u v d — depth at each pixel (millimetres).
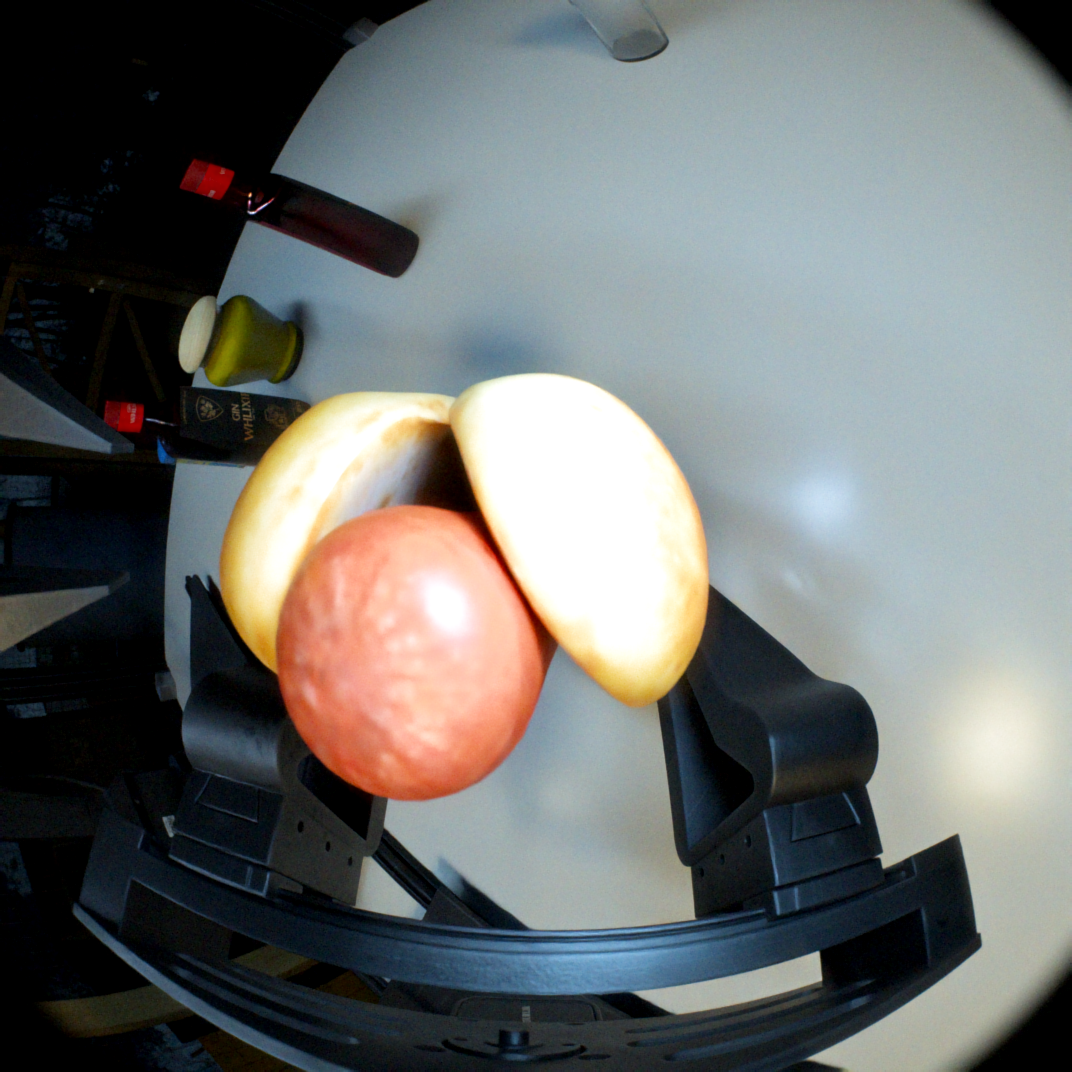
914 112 113
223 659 429
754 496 186
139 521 1458
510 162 254
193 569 551
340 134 391
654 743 208
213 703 57
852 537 163
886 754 148
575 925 228
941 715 136
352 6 1031
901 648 149
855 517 162
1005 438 121
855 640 161
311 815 61
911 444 148
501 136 259
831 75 135
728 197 183
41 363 1429
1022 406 115
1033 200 84
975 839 112
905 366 146
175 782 361
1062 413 101
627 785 215
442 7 319
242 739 55
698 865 73
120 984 1594
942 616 139
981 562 130
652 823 206
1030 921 66
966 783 122
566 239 233
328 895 61
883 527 155
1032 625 112
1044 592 110
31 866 1333
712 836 69
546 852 240
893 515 153
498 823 259
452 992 259
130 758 2489
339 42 410
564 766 235
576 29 222
